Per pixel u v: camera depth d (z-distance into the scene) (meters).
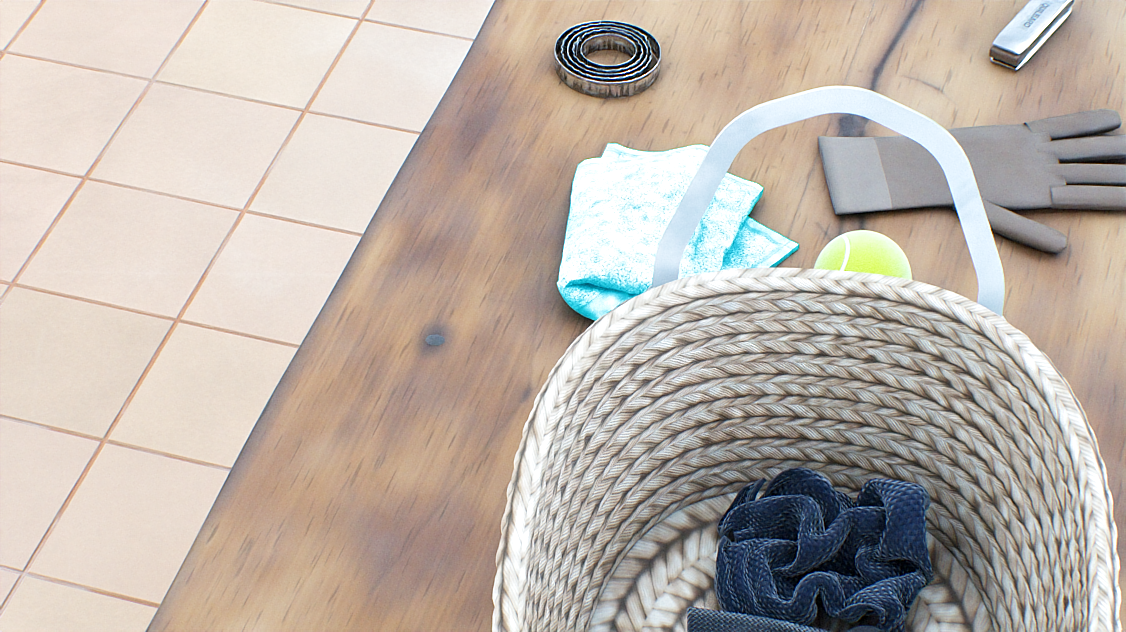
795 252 1.898
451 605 1.643
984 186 1.937
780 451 1.691
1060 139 1.989
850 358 1.649
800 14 2.112
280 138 3.245
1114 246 1.910
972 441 1.631
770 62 2.065
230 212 3.139
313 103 3.298
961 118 2.017
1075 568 1.489
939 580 1.650
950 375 1.628
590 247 1.834
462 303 1.849
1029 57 2.069
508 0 2.119
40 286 3.035
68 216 3.128
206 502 2.788
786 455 1.692
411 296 1.854
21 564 2.717
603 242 1.838
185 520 2.768
